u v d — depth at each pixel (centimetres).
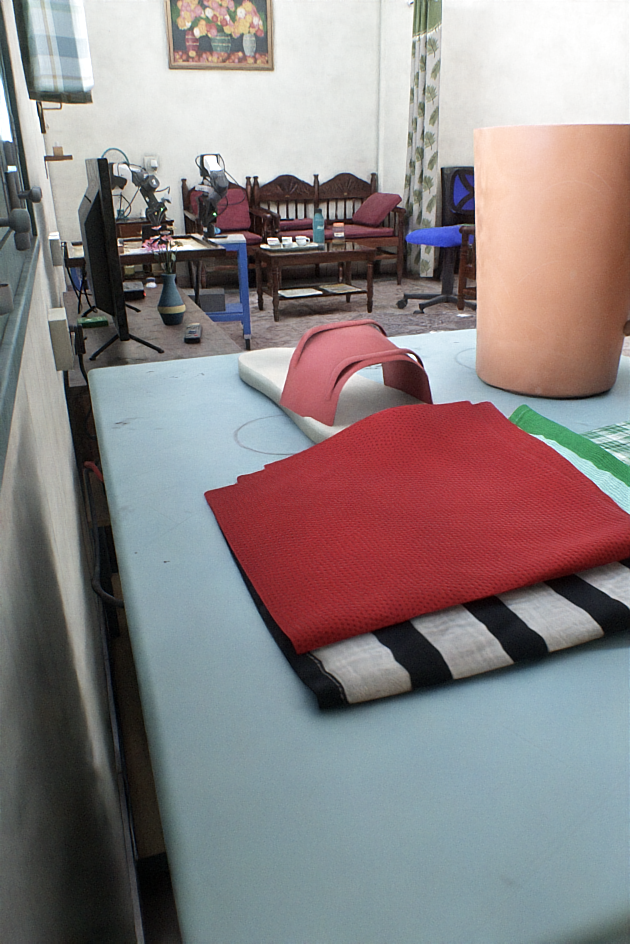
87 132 523.9
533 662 25.5
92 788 64.2
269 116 562.1
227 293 564.1
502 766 21.2
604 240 46.8
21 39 135.2
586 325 49.4
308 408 45.2
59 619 60.0
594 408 50.4
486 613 26.9
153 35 512.7
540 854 18.4
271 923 16.9
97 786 70.4
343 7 547.5
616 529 30.2
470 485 36.2
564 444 37.5
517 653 25.1
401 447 38.9
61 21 117.4
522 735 22.3
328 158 590.9
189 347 190.9
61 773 43.9
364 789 20.5
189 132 547.4
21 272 85.6
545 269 48.2
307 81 560.9
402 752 21.8
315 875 18.0
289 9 535.5
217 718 23.3
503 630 26.0
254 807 20.0
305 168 587.9
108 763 95.9
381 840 19.0
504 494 35.1
